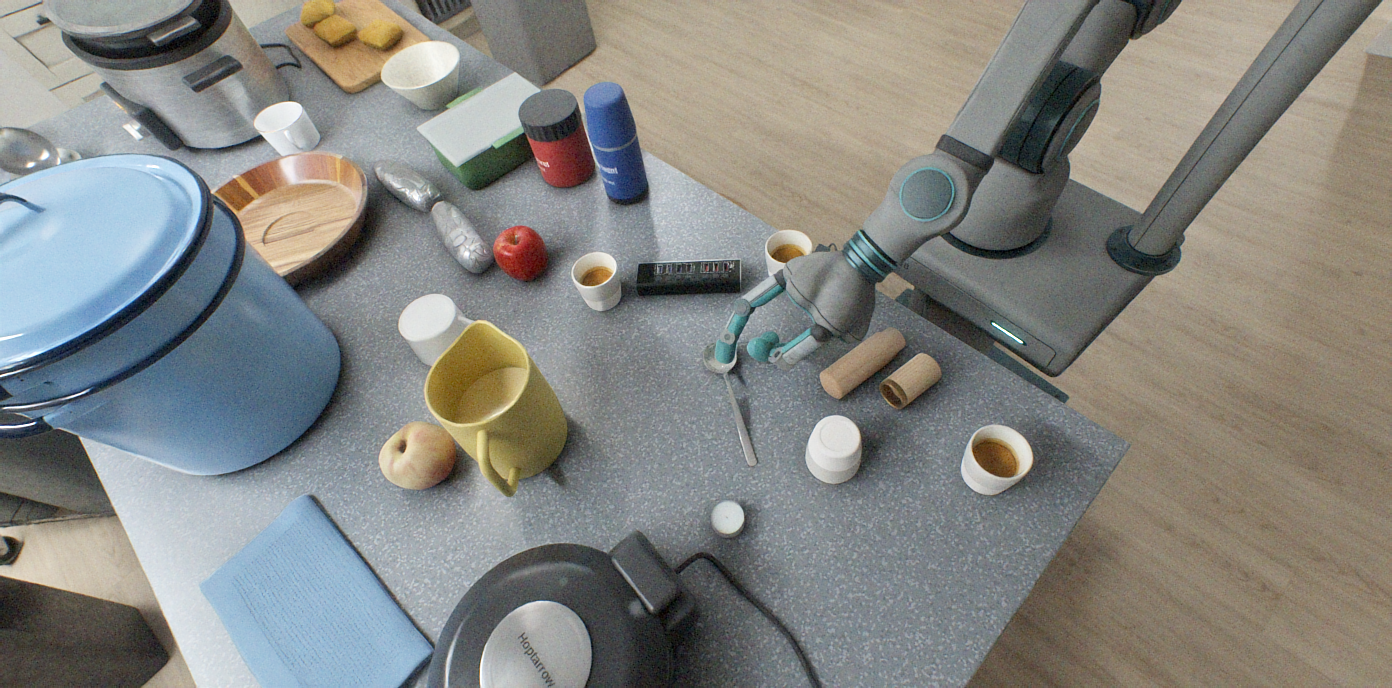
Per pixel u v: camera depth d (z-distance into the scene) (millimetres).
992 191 837
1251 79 648
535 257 902
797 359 702
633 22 3012
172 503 797
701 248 936
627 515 725
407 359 882
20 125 2581
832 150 2374
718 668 629
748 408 783
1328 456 1581
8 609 1341
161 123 1137
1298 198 2020
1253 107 657
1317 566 1454
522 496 751
